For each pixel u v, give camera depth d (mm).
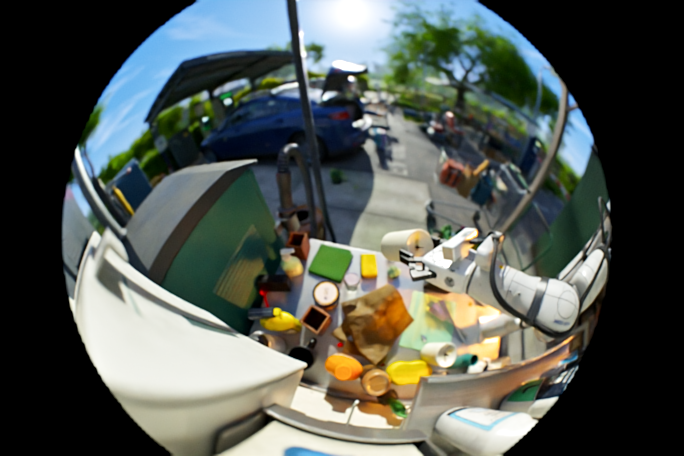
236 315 529
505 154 3092
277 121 2280
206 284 387
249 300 609
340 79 2342
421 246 362
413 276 271
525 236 1698
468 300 563
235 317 523
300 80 486
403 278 663
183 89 2146
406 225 1962
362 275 661
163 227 271
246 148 2873
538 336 81
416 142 3613
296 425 81
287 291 647
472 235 235
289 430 75
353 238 1886
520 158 2752
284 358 223
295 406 231
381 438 69
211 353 95
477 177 1223
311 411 226
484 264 168
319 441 67
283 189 650
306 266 724
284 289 636
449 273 233
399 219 2026
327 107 2073
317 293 596
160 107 1665
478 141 4444
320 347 518
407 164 2864
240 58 2150
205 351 91
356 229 1962
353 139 2456
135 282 93
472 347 435
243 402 71
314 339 471
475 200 1392
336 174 2369
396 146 3391
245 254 554
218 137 2701
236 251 506
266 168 3031
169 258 257
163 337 59
